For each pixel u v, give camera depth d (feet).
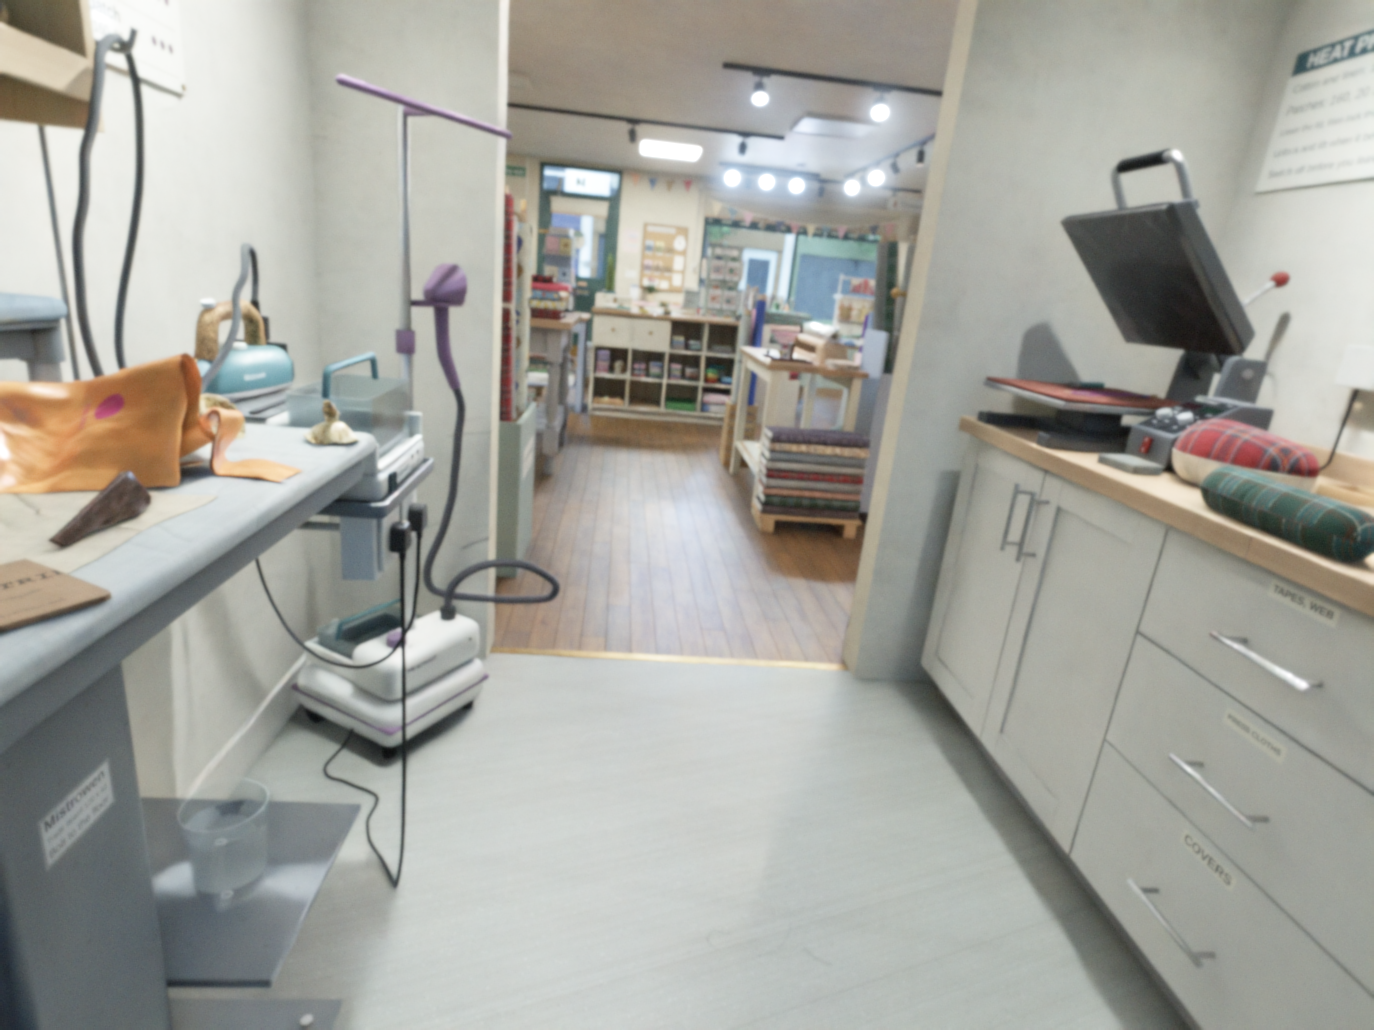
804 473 11.892
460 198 6.069
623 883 4.779
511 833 5.106
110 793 2.367
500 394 8.682
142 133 3.118
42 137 2.958
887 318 12.269
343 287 6.206
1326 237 5.624
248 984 2.834
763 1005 4.056
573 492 13.204
